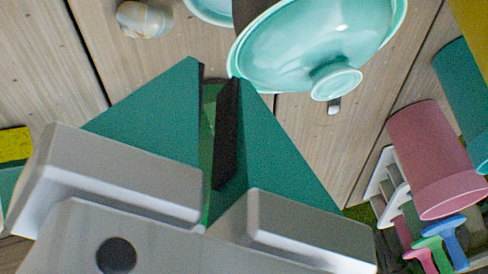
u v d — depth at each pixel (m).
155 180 0.111
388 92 0.592
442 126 0.625
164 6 0.357
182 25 0.392
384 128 0.681
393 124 0.646
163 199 0.110
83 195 0.106
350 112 0.607
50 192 0.106
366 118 0.635
